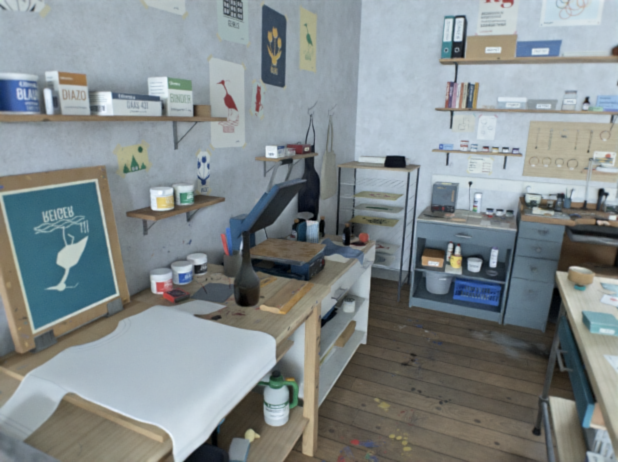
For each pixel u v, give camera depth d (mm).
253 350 1234
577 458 1676
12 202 1125
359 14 3669
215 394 1047
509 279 3338
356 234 4246
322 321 2468
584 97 3182
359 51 3793
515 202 3567
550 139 3332
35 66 1196
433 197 3540
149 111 1420
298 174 2940
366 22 3713
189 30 1762
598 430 1626
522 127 3409
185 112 1609
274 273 2019
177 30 1698
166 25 1640
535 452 2001
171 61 1692
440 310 3524
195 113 1698
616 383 1109
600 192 3176
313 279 2078
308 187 3101
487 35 3143
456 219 3287
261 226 2145
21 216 1148
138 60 1538
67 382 1062
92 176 1352
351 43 3577
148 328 1356
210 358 1194
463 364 2745
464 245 3794
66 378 1080
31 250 1177
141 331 1336
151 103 1424
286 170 2763
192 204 1741
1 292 1124
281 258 1993
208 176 2013
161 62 1643
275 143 2580
